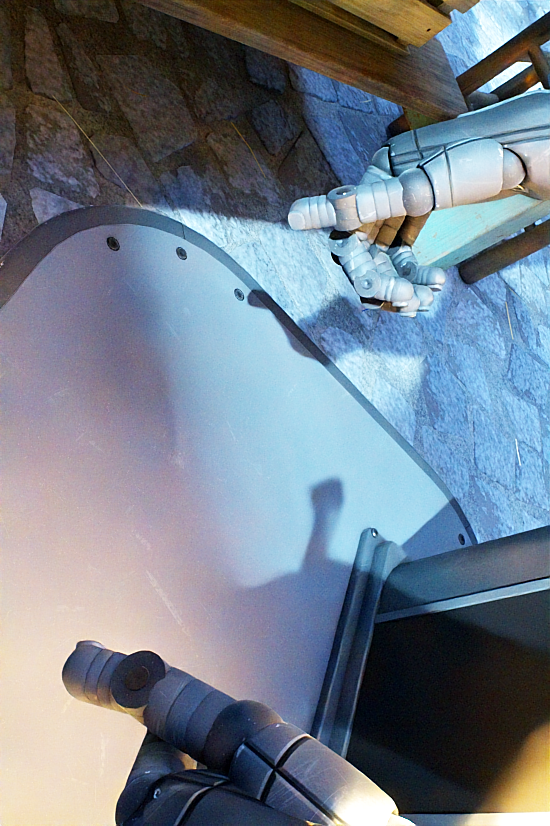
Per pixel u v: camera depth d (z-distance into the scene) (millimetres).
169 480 405
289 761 152
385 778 375
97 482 373
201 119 964
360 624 458
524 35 1165
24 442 352
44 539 343
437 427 1117
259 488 450
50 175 754
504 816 318
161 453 407
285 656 421
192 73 979
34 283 385
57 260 400
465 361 1246
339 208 322
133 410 403
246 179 985
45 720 316
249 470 449
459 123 322
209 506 418
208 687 175
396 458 561
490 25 1984
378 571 479
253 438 461
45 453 358
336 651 444
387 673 420
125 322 419
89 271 413
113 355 406
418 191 314
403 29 895
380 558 486
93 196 787
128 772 334
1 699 306
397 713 397
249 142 1017
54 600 337
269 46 747
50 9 837
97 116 834
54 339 383
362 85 869
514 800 321
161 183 871
